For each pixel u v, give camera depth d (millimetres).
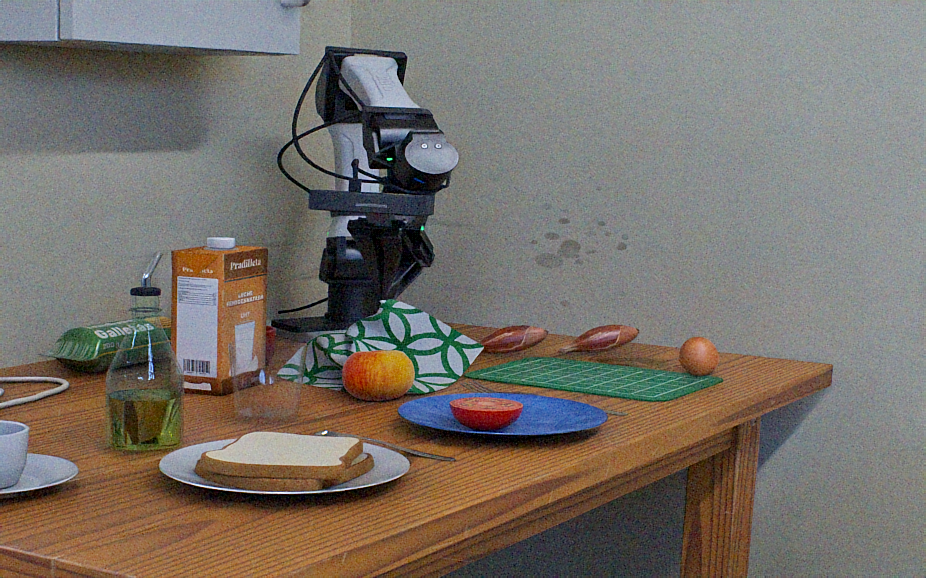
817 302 1879
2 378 1600
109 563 991
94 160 1788
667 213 1962
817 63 1837
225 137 1975
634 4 1944
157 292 1296
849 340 1866
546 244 2057
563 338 2009
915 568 1865
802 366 1836
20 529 1063
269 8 1763
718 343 1953
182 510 1123
